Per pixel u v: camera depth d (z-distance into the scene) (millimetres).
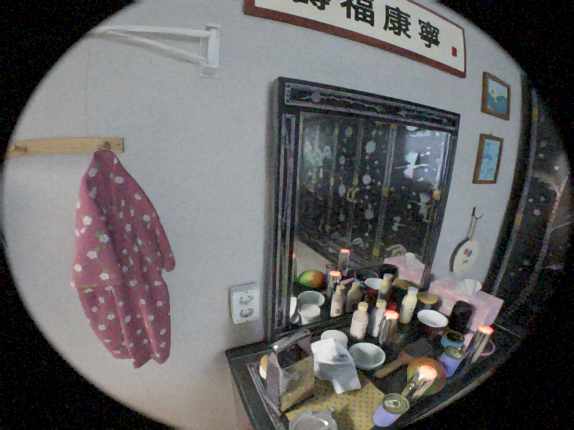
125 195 461
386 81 679
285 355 529
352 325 737
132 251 476
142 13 412
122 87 445
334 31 562
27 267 447
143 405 646
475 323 756
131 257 478
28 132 393
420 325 766
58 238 466
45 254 460
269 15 495
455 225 1001
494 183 1026
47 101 393
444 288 874
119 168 446
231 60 510
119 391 602
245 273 664
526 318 1022
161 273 539
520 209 1086
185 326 635
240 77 528
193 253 593
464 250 1045
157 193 526
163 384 655
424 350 664
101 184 441
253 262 665
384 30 613
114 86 438
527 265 1054
